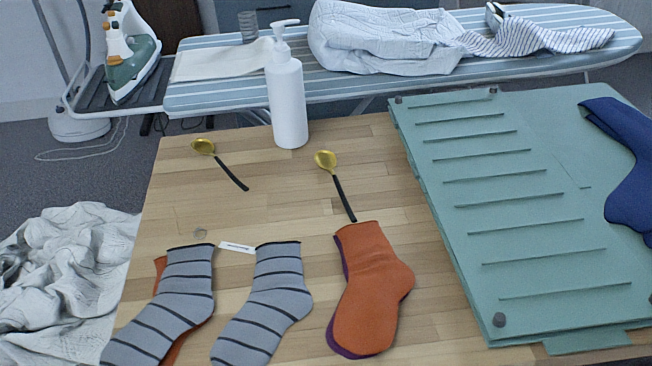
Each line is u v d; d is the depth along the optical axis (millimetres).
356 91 1117
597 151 906
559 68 1141
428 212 830
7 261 1032
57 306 895
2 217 2264
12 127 2880
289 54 905
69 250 952
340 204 859
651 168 843
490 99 1035
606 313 623
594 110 980
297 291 705
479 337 644
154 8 2528
